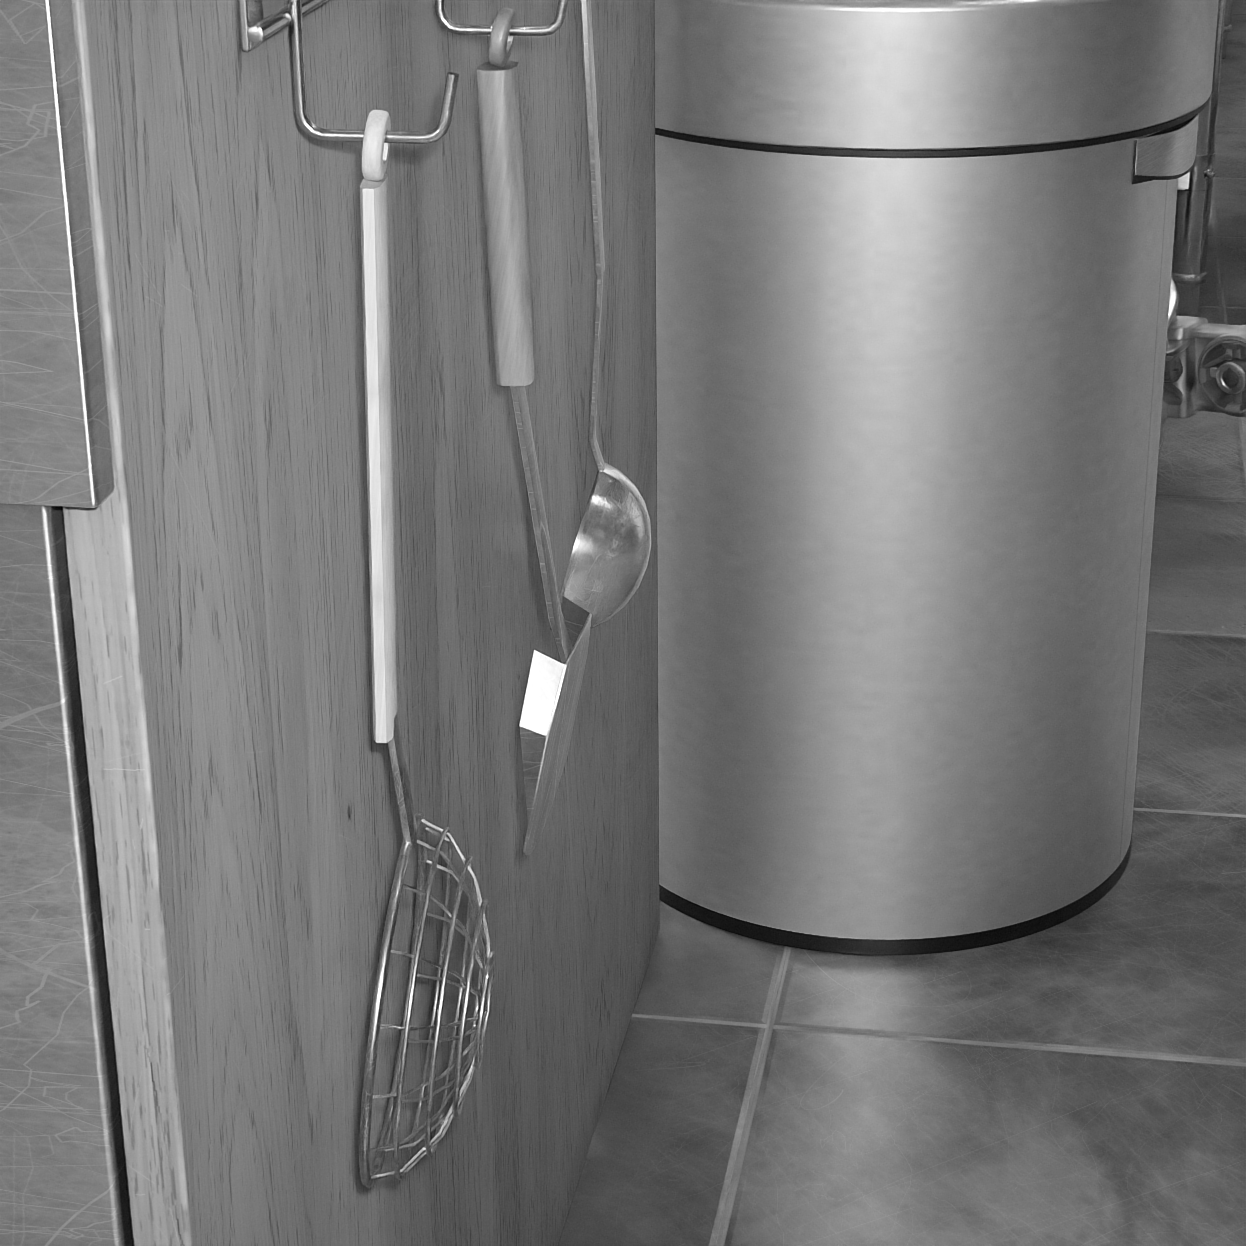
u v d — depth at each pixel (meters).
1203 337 2.460
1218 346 2.465
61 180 0.666
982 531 1.648
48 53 0.654
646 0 1.524
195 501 0.778
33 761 0.756
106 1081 0.796
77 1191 0.812
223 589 0.809
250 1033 0.863
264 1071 0.881
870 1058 1.639
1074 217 1.593
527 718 1.054
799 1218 1.486
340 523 0.937
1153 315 1.686
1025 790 1.732
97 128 0.684
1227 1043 1.651
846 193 1.564
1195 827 1.923
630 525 1.243
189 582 0.777
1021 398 1.622
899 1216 1.486
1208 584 2.360
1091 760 1.764
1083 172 1.585
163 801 0.765
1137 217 1.633
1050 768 1.737
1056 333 1.616
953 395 1.609
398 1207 1.082
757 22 1.528
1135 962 1.745
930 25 1.505
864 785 1.709
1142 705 2.121
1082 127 1.551
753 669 1.703
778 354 1.616
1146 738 2.064
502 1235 1.304
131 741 0.748
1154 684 2.159
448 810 1.133
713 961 1.751
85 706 0.746
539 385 1.277
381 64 0.957
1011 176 1.564
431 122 1.035
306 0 0.832
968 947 1.761
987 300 1.590
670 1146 1.553
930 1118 1.577
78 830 0.763
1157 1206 1.493
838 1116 1.580
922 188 1.558
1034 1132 1.562
